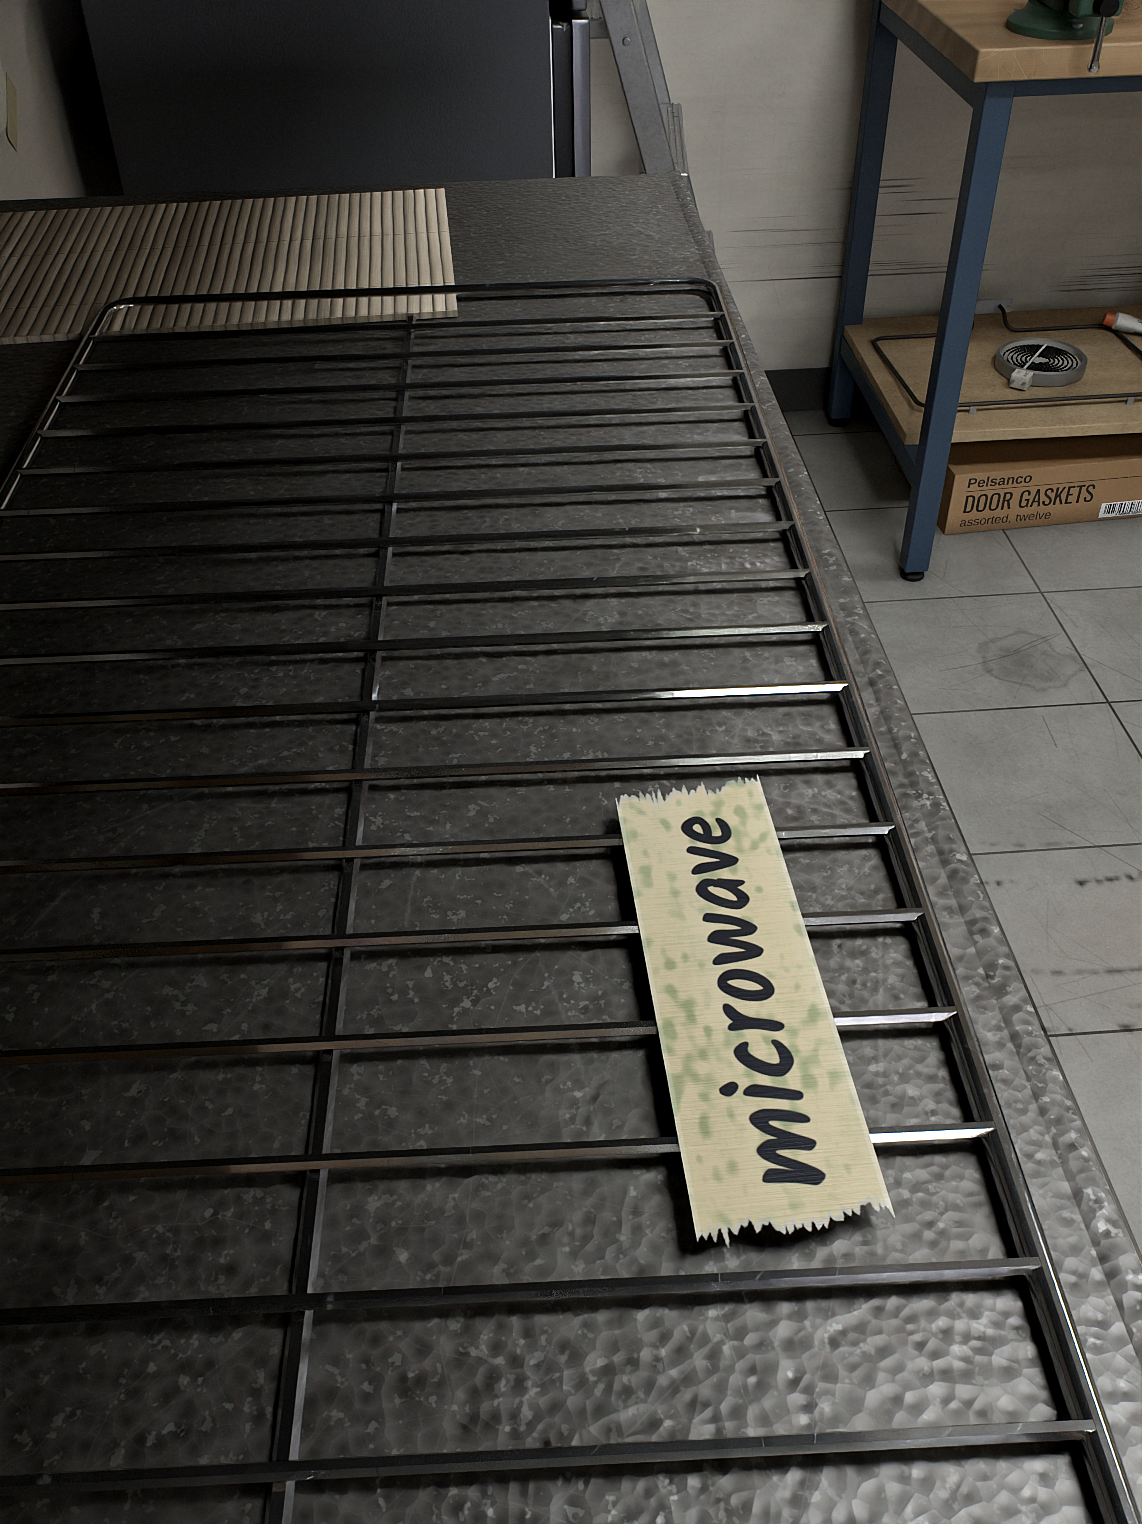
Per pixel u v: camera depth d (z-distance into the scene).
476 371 0.530
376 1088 0.273
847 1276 0.234
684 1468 0.216
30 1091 0.274
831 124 2.653
